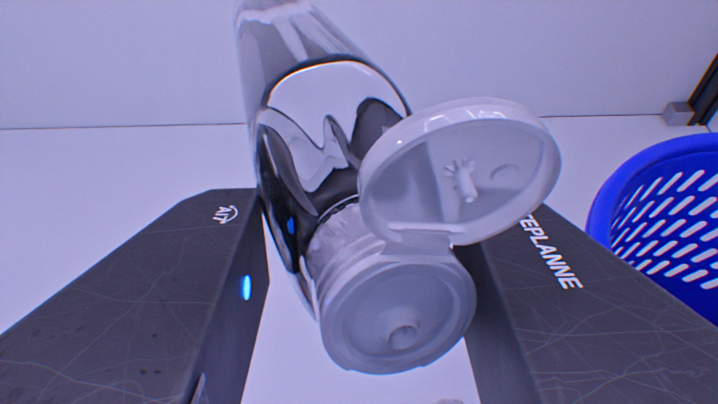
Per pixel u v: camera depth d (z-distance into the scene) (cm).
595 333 6.8
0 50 69.0
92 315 7.2
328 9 64.7
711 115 75.3
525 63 71.4
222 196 10.2
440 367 54.4
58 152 76.6
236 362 8.5
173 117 78.6
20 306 60.2
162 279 7.9
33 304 60.3
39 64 70.8
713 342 6.7
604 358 6.4
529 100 76.6
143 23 66.0
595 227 33.6
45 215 68.9
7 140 78.5
